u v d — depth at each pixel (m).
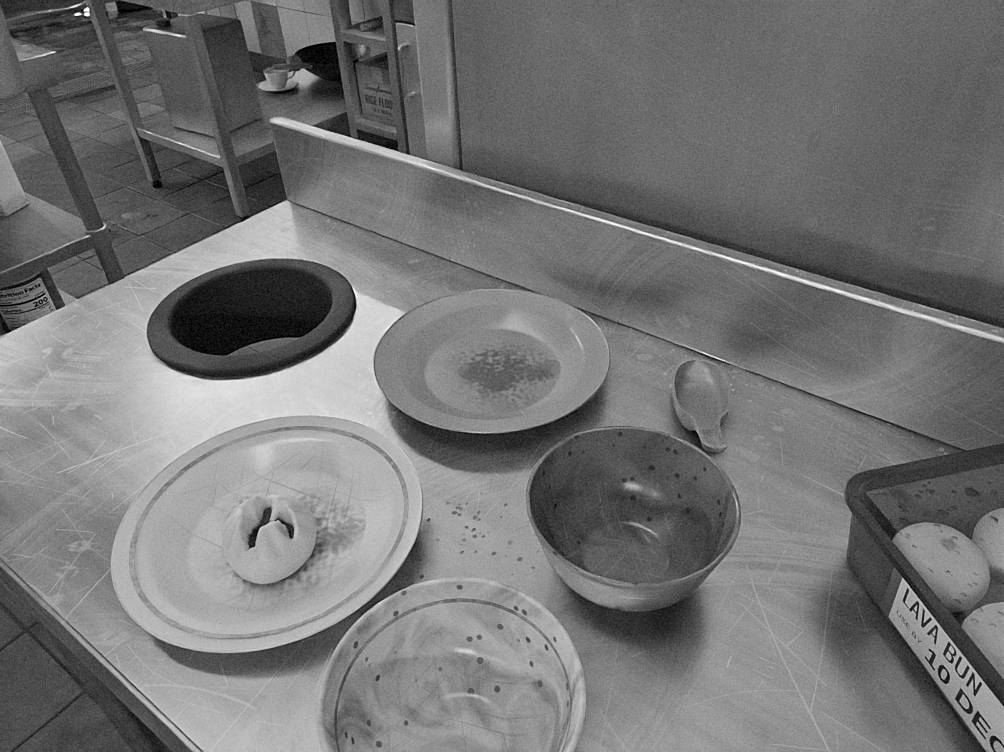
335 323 0.631
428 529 0.466
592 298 0.635
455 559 0.447
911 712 0.370
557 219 0.612
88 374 0.595
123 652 0.405
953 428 0.503
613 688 0.383
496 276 0.691
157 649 0.406
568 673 0.337
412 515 0.450
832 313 0.512
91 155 3.208
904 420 0.522
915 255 0.503
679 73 0.534
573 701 0.326
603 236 0.593
